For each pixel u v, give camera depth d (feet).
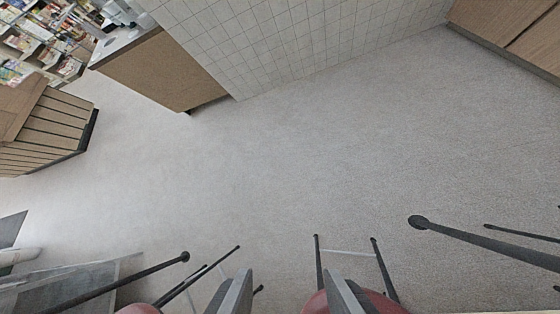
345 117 4.229
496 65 3.541
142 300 4.099
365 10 3.676
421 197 3.081
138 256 4.652
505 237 2.548
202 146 5.539
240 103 5.755
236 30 3.557
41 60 11.709
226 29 3.500
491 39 3.420
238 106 5.728
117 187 6.178
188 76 4.736
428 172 3.196
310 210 3.631
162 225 4.800
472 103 3.410
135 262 4.607
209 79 4.978
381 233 3.067
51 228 6.537
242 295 0.222
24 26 8.544
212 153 5.264
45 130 6.964
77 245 5.657
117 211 5.664
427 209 2.985
